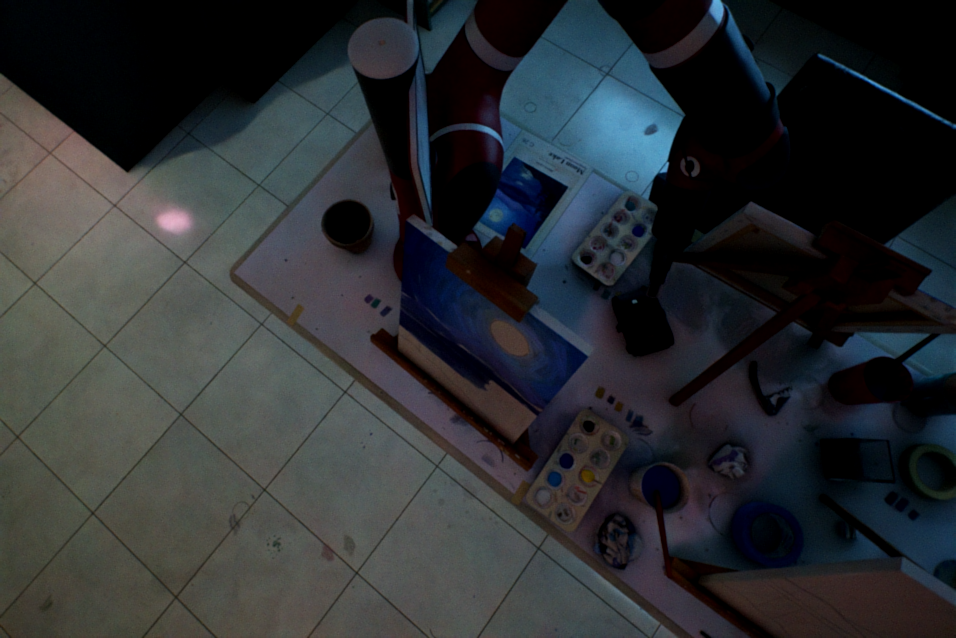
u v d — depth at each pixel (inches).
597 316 42.54
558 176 46.31
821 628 28.14
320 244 45.56
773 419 39.60
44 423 72.04
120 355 74.33
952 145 36.10
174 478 69.09
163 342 74.57
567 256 44.14
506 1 26.78
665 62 21.62
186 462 69.61
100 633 64.23
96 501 68.73
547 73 84.46
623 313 40.72
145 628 64.15
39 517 68.50
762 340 30.74
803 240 24.81
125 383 73.11
